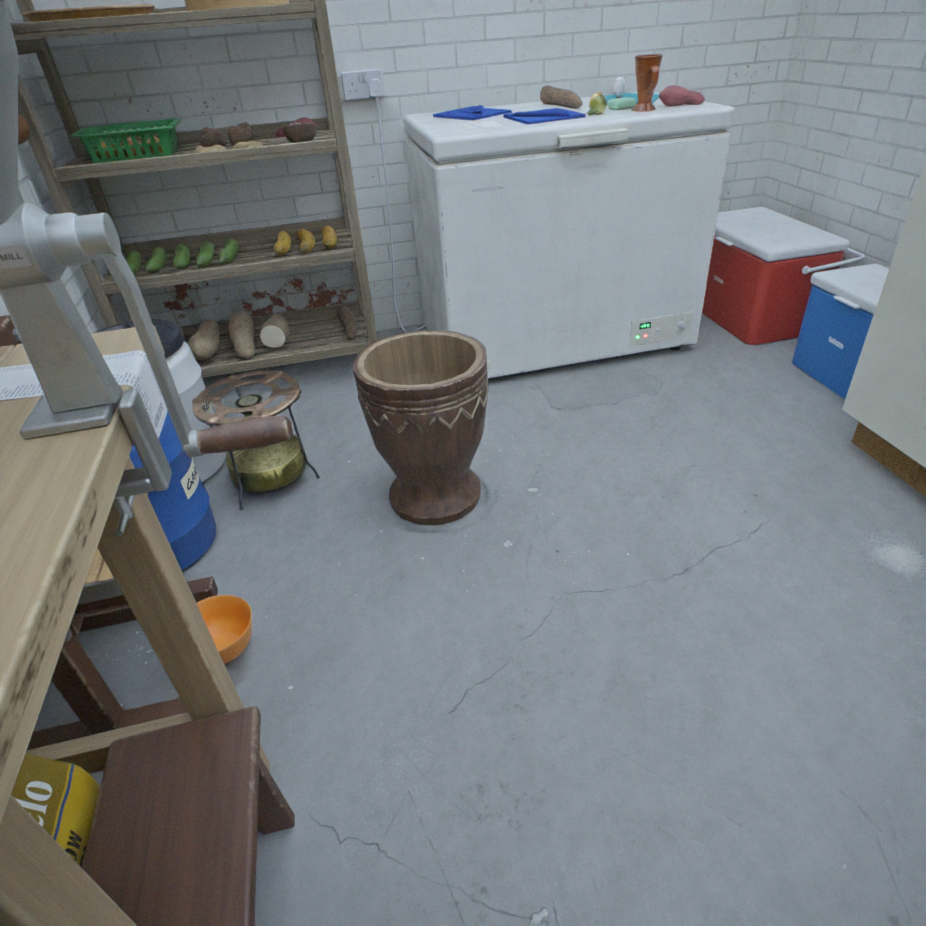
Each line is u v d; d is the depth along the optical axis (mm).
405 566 1619
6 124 433
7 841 429
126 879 796
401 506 1749
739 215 2657
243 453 1839
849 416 2052
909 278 1564
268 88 2221
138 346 685
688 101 2053
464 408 1522
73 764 921
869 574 1506
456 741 1226
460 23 2247
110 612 1492
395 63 2269
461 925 980
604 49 2402
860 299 1992
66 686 1133
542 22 2305
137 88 2135
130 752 936
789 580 1505
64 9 1688
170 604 859
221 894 776
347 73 2223
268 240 2444
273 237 2457
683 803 1108
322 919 998
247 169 2346
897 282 1599
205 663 938
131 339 702
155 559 812
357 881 1039
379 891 1025
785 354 2419
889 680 1277
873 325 1696
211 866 803
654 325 2362
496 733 1235
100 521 491
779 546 1598
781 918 963
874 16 2180
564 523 1716
